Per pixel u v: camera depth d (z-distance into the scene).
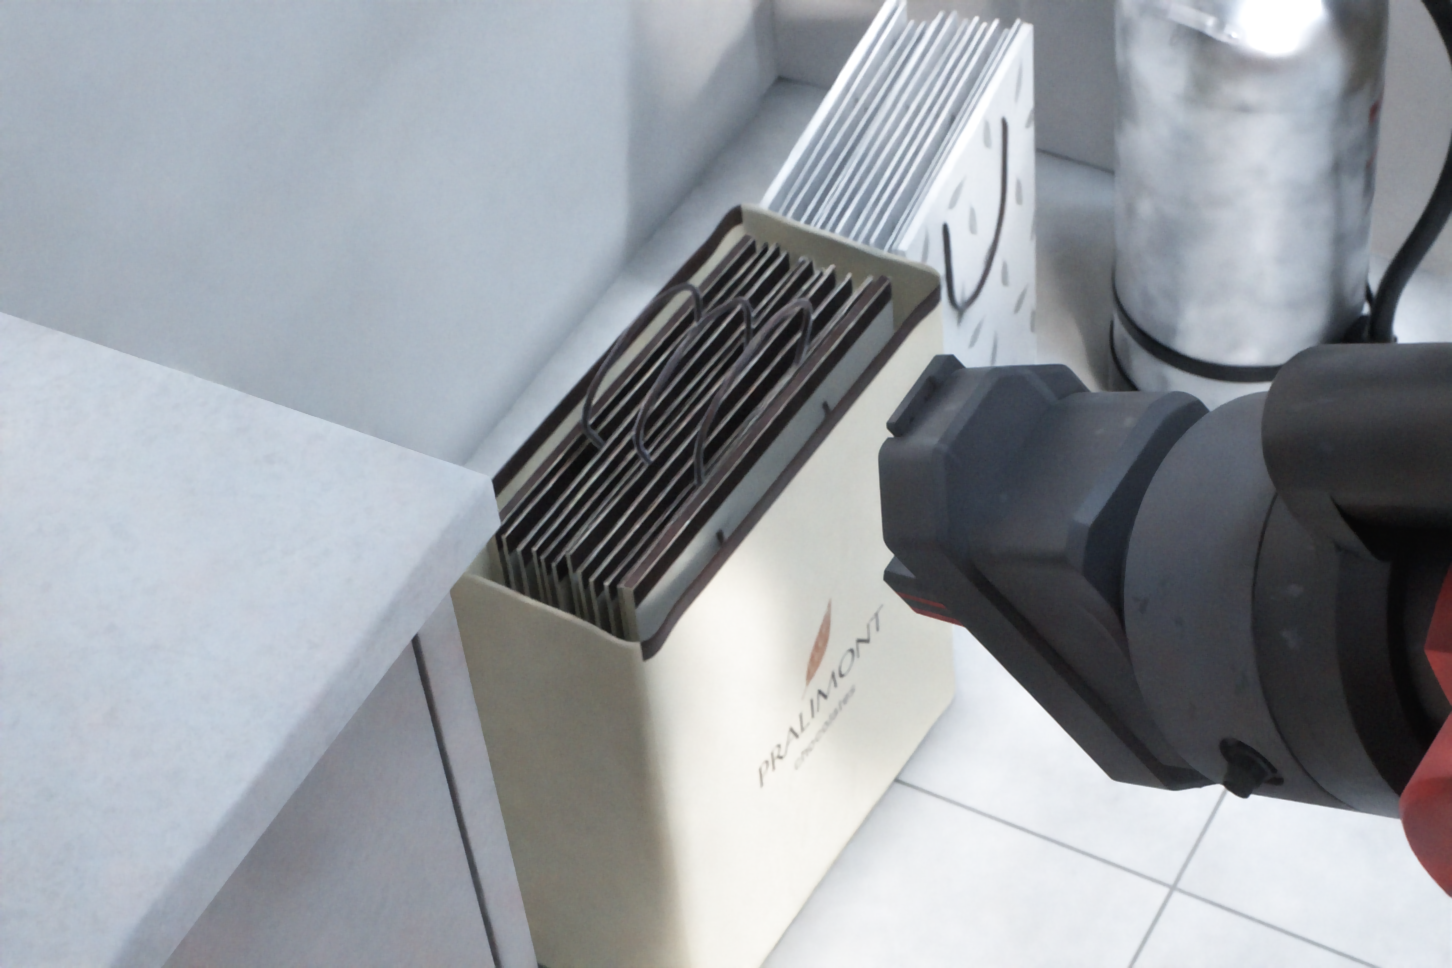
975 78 1.727
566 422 1.538
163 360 1.640
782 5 2.188
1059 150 2.159
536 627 1.458
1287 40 1.630
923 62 1.718
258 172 1.652
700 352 1.531
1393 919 1.718
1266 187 1.715
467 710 0.795
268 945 0.741
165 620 0.708
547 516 1.474
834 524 1.565
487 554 1.522
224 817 0.670
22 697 0.698
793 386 1.504
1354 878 1.739
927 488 0.617
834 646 1.638
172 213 1.591
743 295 1.564
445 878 0.822
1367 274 1.856
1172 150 1.722
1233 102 1.664
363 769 0.752
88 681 0.699
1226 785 0.568
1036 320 2.056
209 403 0.754
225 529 0.725
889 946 1.744
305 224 1.719
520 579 1.493
